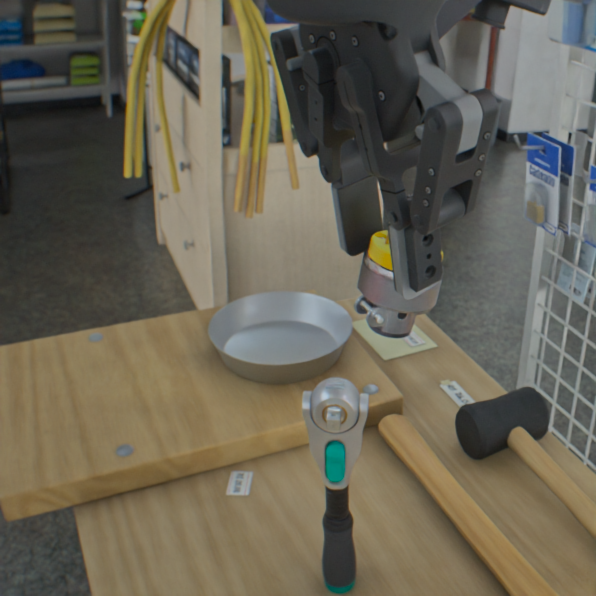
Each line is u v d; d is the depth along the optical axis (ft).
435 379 2.971
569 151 3.519
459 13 0.986
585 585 2.103
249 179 6.823
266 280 7.605
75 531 5.205
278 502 2.211
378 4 0.806
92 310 8.148
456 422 2.585
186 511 2.098
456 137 0.847
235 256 7.279
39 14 13.522
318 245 7.834
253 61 6.403
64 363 2.476
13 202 10.565
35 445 2.068
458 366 3.083
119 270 9.128
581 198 14.258
